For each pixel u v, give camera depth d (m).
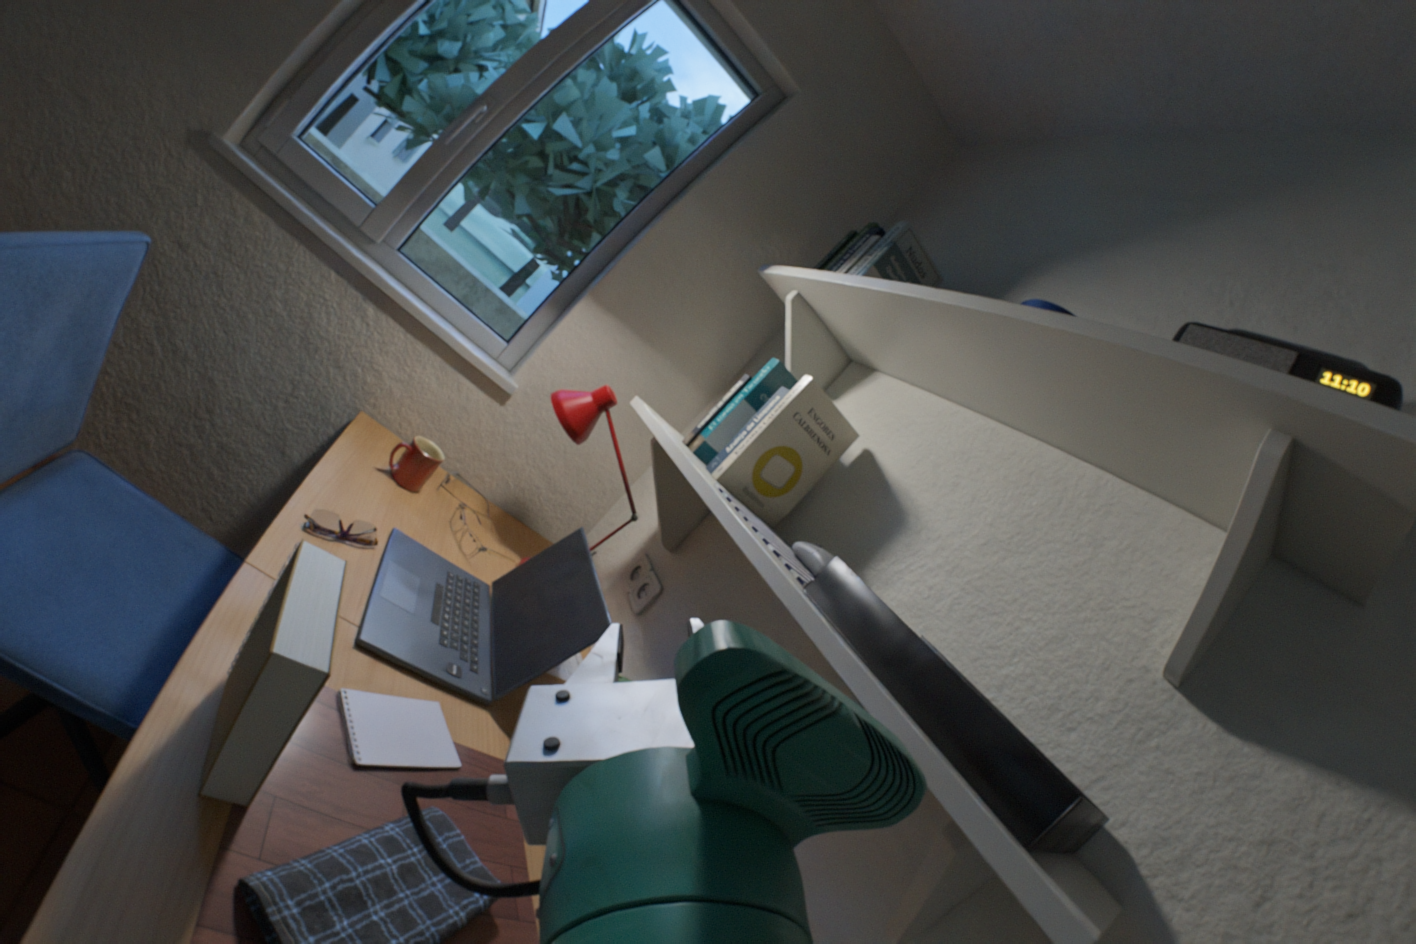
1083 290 0.798
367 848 0.374
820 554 0.726
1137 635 0.477
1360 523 0.275
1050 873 0.257
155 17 0.598
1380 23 0.365
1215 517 0.460
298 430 1.088
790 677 0.127
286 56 0.760
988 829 0.278
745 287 1.375
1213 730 0.370
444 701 0.661
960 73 1.166
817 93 1.216
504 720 0.727
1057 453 0.677
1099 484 0.607
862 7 1.144
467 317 1.218
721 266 1.329
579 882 0.103
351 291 1.025
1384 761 0.246
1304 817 0.272
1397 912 0.184
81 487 0.572
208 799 0.307
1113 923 0.330
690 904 0.093
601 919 0.091
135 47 0.605
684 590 1.060
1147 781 0.388
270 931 0.260
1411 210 0.403
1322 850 0.247
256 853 0.306
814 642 0.465
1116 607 0.511
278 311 0.971
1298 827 0.271
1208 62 0.643
